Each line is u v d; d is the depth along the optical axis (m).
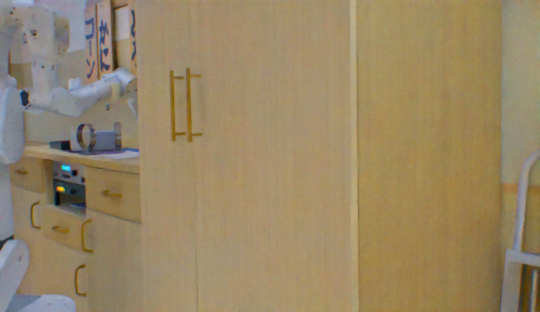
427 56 1.400
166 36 1.876
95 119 3.799
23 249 2.256
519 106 1.568
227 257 1.671
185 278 1.864
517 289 1.499
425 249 1.425
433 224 1.438
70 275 2.827
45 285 3.138
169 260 1.940
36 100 2.207
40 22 2.112
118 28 3.460
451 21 1.445
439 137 1.437
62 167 2.955
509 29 1.578
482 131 1.535
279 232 1.482
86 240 2.642
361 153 1.289
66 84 4.171
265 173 1.514
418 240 1.409
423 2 1.384
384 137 1.328
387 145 1.335
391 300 1.364
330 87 1.314
